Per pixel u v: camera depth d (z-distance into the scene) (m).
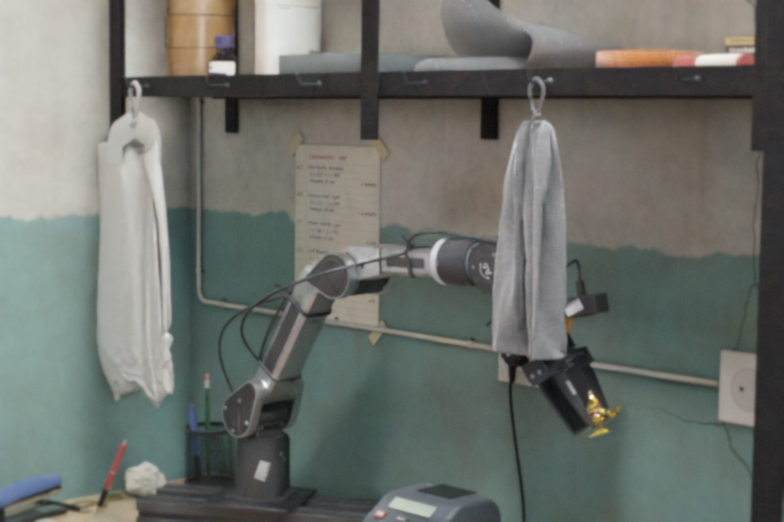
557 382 1.727
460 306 2.073
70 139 2.349
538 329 1.620
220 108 2.442
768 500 1.261
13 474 2.325
